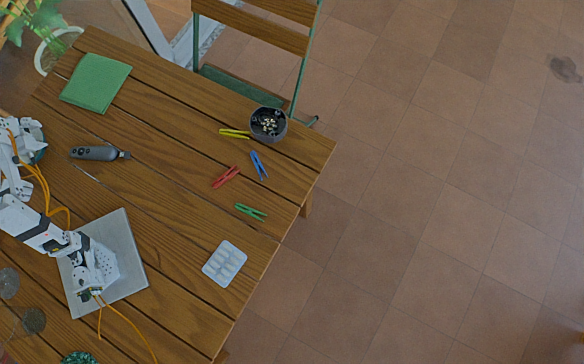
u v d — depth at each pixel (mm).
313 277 1367
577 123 1530
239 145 759
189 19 1816
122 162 758
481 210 1422
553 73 1623
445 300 1315
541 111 1557
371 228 1419
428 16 1758
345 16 1775
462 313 1296
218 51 1737
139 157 760
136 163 756
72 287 661
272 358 1277
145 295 664
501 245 1371
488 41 1695
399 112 1583
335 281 1359
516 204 1422
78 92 810
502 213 1413
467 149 1511
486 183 1458
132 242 687
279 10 885
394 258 1377
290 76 1670
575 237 1361
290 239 1419
